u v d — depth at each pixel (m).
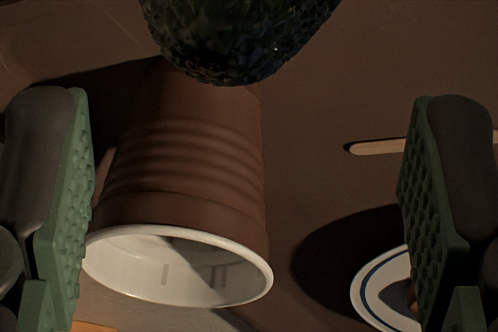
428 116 0.171
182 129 0.355
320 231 0.505
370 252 0.521
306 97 0.397
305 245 0.522
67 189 0.160
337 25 0.353
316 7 0.218
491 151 0.168
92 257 0.372
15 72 0.400
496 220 0.157
